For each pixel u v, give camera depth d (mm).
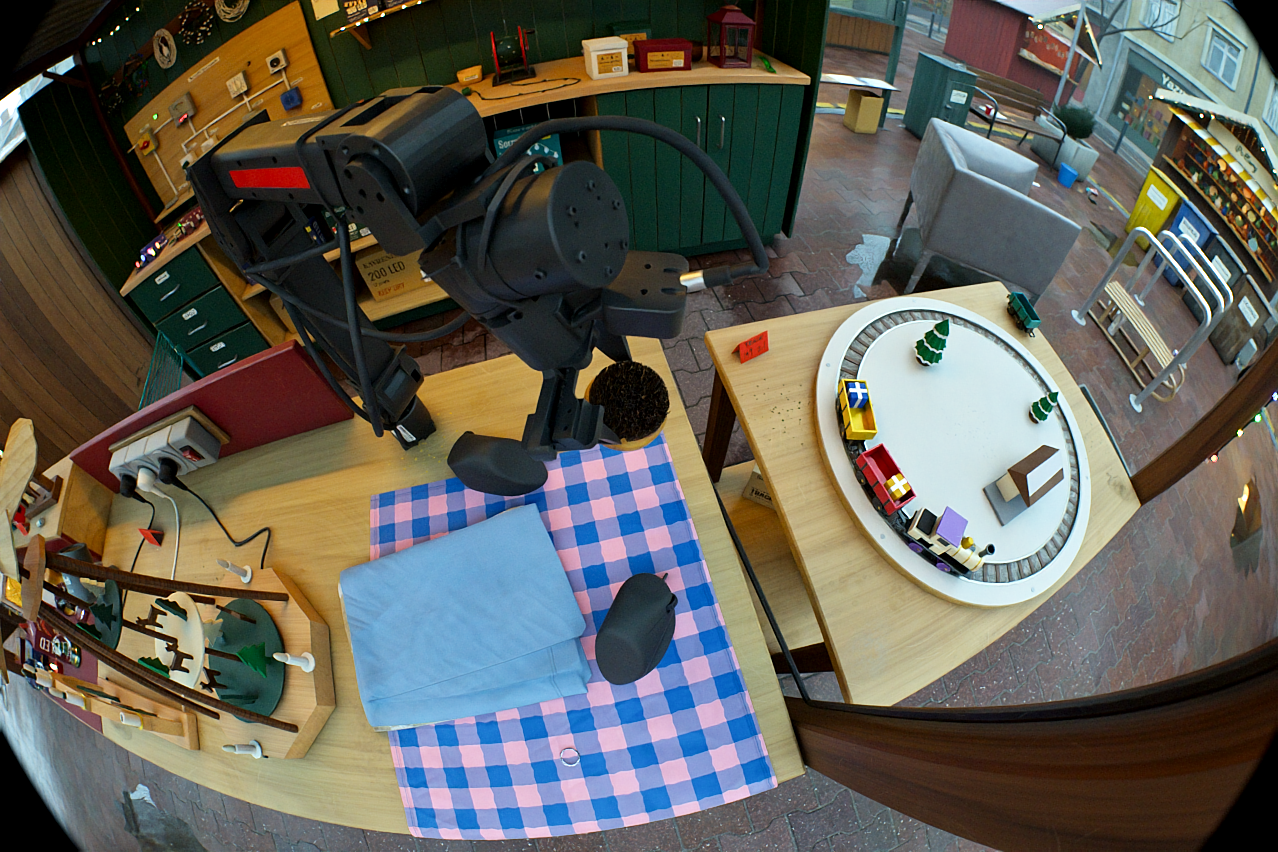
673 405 586
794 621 990
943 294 837
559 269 188
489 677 392
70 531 341
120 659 145
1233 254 1210
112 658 136
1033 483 490
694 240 1922
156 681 174
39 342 768
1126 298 1638
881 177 2576
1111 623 948
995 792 97
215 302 1351
